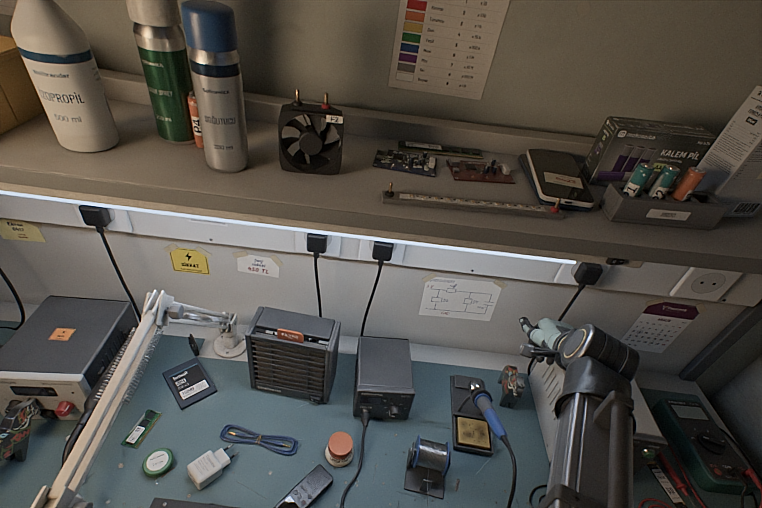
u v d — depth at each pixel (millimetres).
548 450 837
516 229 525
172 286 936
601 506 401
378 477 777
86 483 725
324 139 549
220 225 786
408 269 875
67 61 478
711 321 929
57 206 777
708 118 700
